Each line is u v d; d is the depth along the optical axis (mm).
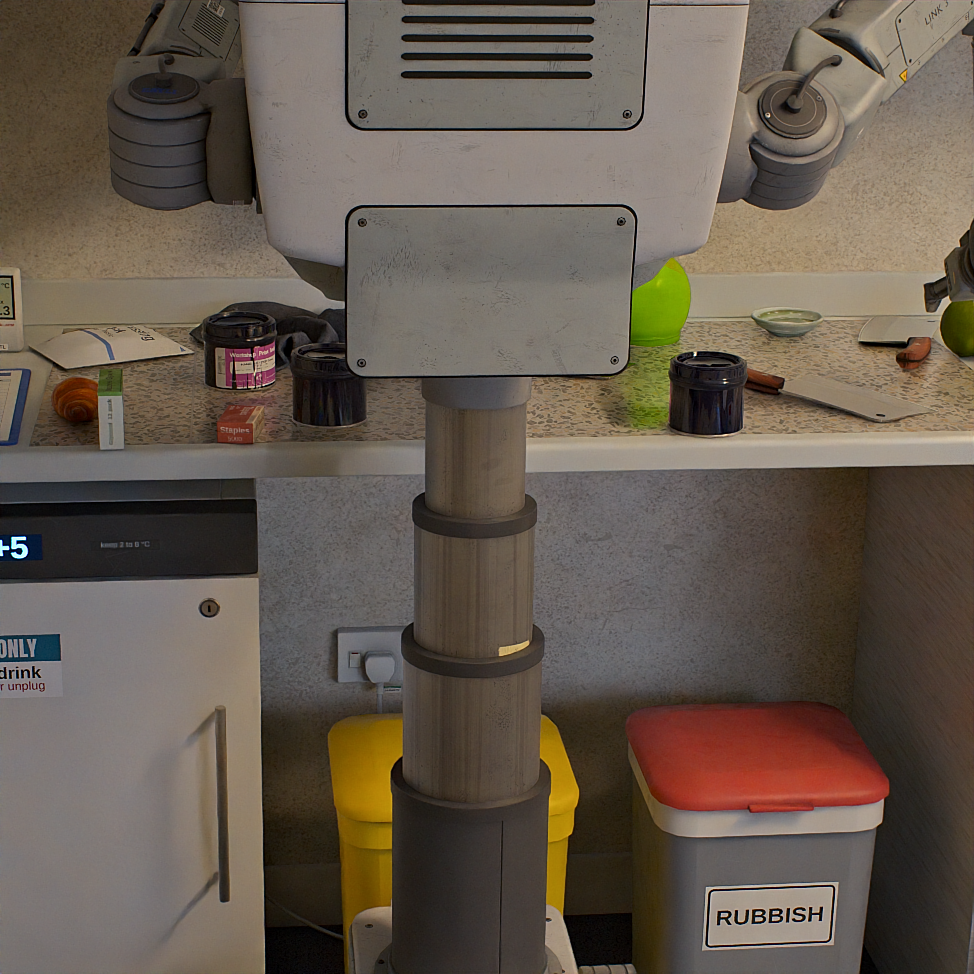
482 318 1991
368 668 3086
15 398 2560
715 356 2508
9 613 2450
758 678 3208
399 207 1942
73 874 2554
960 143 2999
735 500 3121
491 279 1981
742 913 2762
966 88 2977
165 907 2580
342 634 3091
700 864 2733
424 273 1972
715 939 2770
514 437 2110
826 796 2712
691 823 2708
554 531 3105
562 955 2362
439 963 2233
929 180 3010
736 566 3151
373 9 1868
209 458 2393
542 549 3111
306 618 3103
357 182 1930
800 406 2592
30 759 2505
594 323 2003
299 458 2404
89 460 2379
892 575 3024
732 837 2725
